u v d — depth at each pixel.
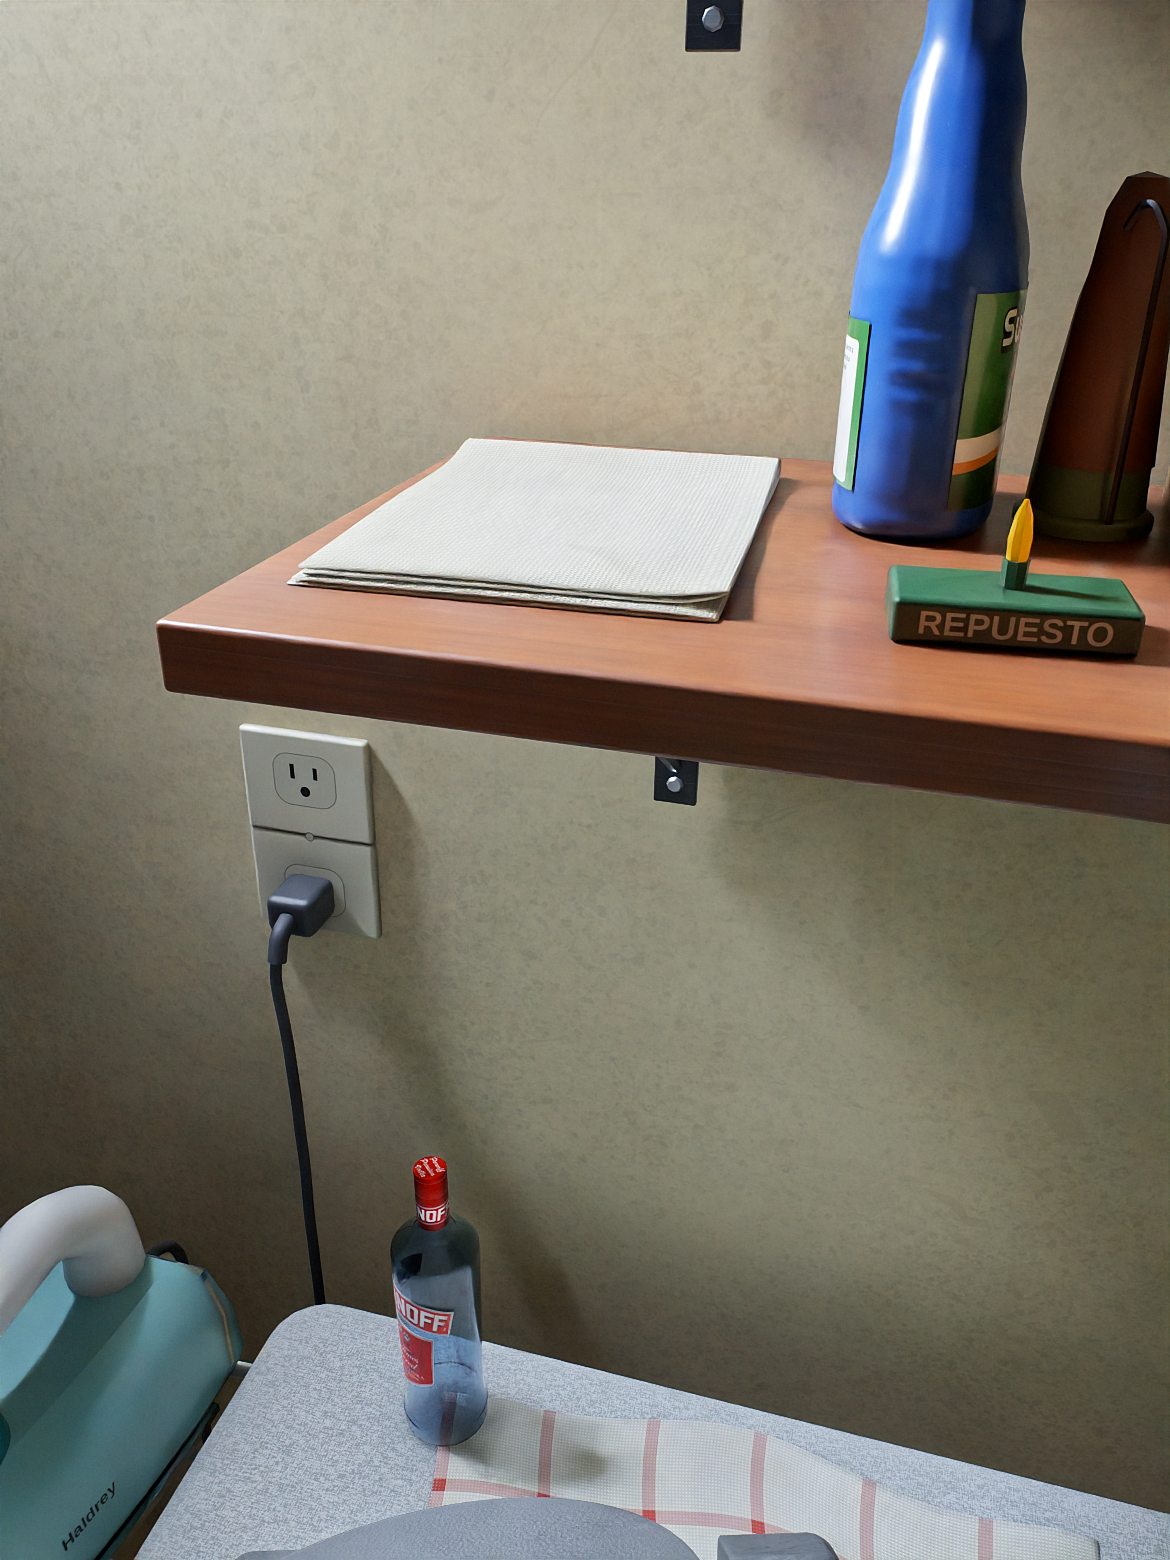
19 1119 0.831
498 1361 0.646
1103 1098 0.602
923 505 0.390
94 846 0.709
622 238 0.495
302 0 0.489
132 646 0.643
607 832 0.613
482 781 0.620
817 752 0.291
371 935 0.674
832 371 0.495
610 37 0.466
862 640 0.320
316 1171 0.774
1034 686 0.294
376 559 0.358
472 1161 0.734
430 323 0.530
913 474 0.387
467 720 0.313
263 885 0.679
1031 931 0.575
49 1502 0.539
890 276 0.368
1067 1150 0.620
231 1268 0.837
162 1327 0.603
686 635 0.322
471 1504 0.146
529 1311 0.776
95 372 0.582
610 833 0.613
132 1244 0.614
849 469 0.398
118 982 0.750
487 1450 0.601
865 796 0.568
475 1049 0.696
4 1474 0.530
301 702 0.324
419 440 0.553
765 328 0.495
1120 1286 0.647
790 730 0.291
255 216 0.531
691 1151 0.686
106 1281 0.607
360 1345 0.653
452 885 0.653
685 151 0.476
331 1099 0.744
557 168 0.490
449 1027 0.695
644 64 0.467
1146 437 0.394
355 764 0.629
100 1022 0.769
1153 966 0.566
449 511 0.405
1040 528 0.410
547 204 0.497
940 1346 0.697
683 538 0.387
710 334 0.501
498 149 0.493
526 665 0.303
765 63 0.456
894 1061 0.625
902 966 0.601
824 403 0.501
